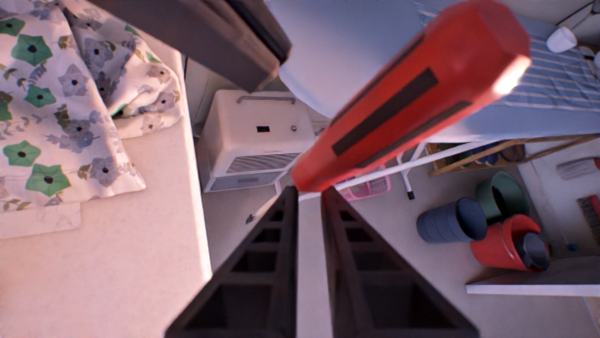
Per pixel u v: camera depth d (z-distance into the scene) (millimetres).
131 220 331
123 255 317
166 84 382
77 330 283
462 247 1712
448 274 1605
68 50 325
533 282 1384
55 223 300
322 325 1240
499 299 1698
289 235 77
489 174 2038
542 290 1295
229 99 884
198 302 53
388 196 1610
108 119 327
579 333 1884
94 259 306
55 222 300
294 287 66
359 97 69
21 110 307
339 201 100
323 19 524
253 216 157
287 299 54
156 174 357
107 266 309
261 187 1329
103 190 316
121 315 300
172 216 349
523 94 724
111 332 293
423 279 58
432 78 51
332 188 113
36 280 283
